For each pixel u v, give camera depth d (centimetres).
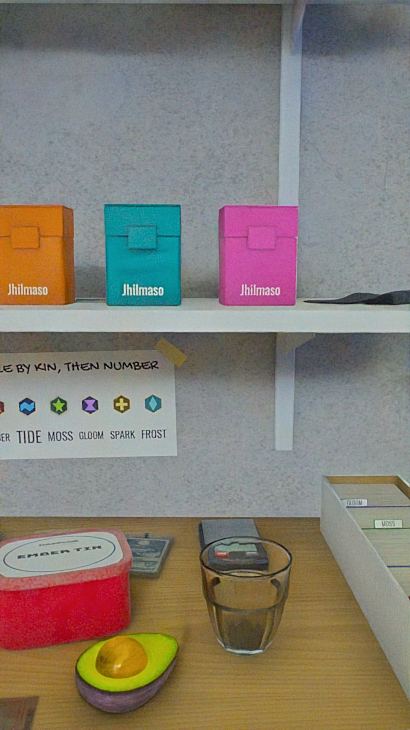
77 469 89.0
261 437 88.4
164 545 79.3
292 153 81.4
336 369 87.0
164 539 81.9
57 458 88.8
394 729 48.0
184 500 89.7
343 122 82.4
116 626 60.3
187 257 84.9
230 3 77.4
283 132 81.1
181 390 87.4
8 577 57.3
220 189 83.6
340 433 88.3
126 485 89.3
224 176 83.4
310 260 84.9
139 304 62.5
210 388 87.4
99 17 80.6
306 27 80.8
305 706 50.5
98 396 87.4
